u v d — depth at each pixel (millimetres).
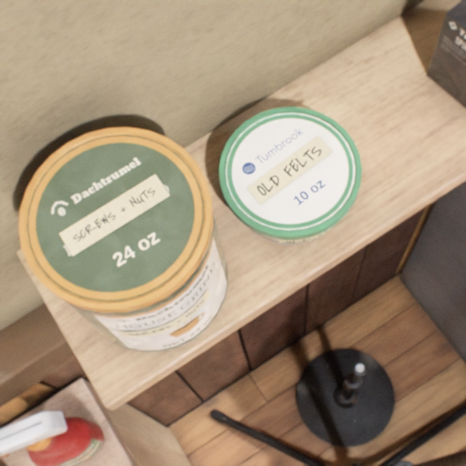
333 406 1775
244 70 638
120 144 522
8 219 620
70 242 500
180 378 1471
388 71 701
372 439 1757
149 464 1159
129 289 486
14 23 442
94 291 487
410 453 1700
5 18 435
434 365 1819
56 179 517
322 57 700
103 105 563
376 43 712
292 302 1484
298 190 613
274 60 654
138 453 1122
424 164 666
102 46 505
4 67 468
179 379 1470
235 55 610
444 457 684
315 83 703
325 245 649
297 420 1804
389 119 684
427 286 1738
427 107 685
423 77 695
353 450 1770
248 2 560
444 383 1803
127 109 586
